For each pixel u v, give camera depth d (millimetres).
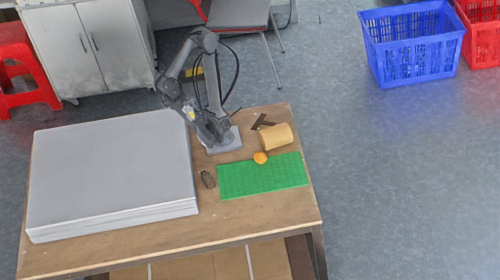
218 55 4776
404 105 4387
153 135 2855
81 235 2595
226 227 2617
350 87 4518
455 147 4111
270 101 4423
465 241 3610
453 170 3977
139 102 4425
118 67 4220
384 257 3540
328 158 4053
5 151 4113
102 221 2577
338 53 4783
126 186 2652
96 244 2564
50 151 2792
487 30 4803
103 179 2679
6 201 3830
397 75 4452
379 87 4516
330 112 4343
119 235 2593
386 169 3986
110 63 4188
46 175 2696
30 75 4560
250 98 4446
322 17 5100
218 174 2810
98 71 4205
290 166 2840
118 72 4244
